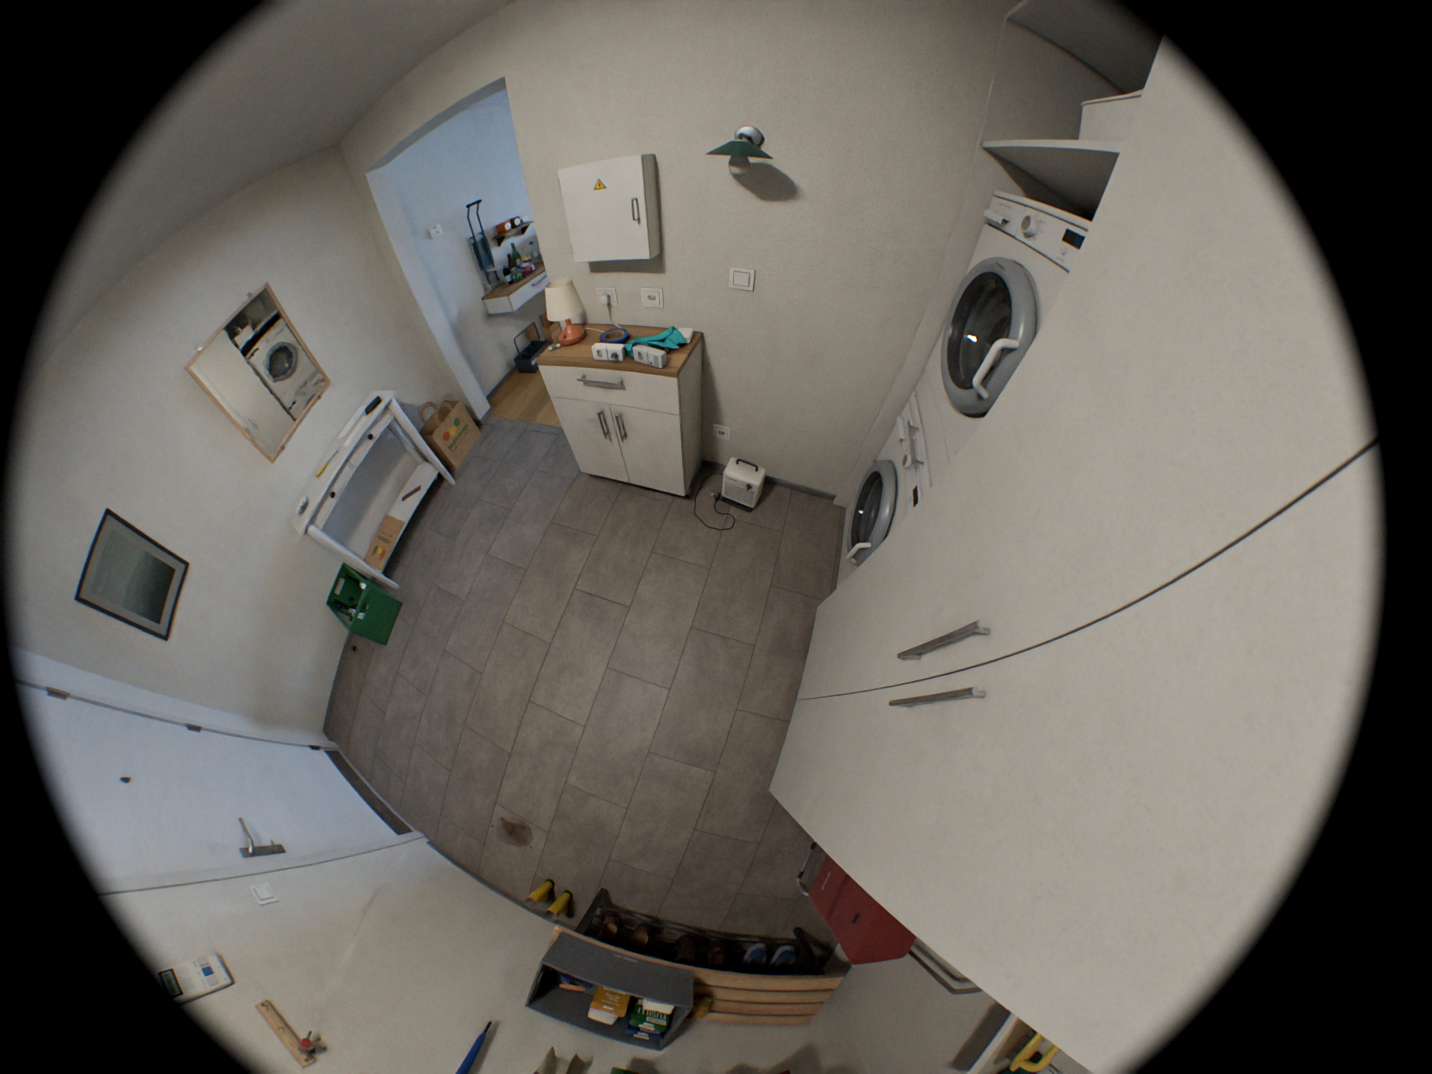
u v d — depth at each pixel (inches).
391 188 22.49
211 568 16.56
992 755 10.02
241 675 21.59
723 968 22.61
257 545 28.59
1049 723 7.37
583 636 60.92
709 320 45.60
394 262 37.19
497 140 36.50
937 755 14.42
